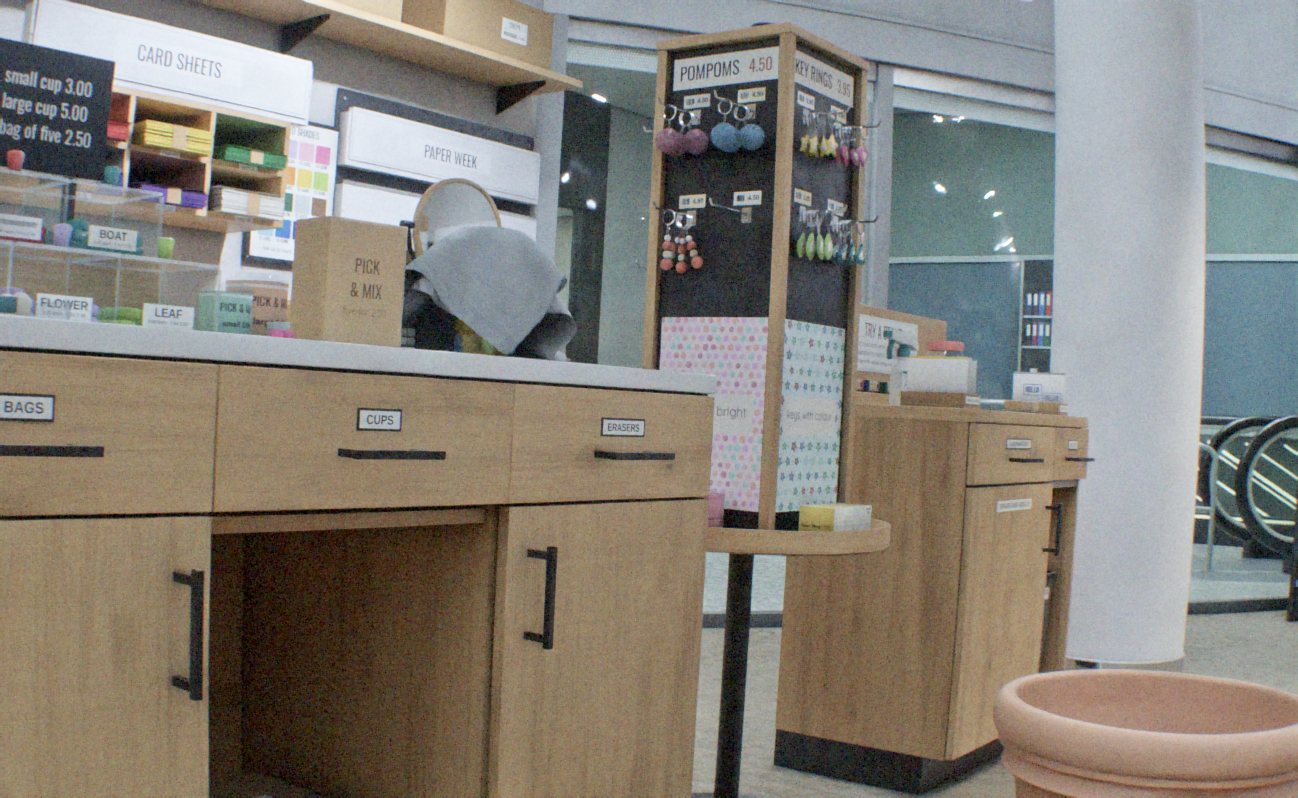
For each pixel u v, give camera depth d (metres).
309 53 3.884
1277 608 5.783
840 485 2.470
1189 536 3.863
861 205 2.473
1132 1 3.797
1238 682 1.884
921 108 5.219
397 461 1.443
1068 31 3.963
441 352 1.496
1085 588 3.841
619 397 1.748
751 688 3.870
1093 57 3.869
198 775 1.239
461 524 1.624
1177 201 3.792
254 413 1.288
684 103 2.408
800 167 2.320
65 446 1.077
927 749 2.762
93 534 1.145
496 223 2.118
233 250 3.709
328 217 1.488
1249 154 5.733
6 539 1.073
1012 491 2.911
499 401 1.568
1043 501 3.079
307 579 1.812
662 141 2.309
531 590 1.625
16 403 1.077
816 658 2.946
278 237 3.812
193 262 3.601
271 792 1.719
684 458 1.870
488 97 4.510
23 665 1.086
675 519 1.858
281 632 1.847
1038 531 3.062
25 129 1.569
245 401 1.279
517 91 4.482
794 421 2.331
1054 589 3.365
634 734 1.803
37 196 2.991
